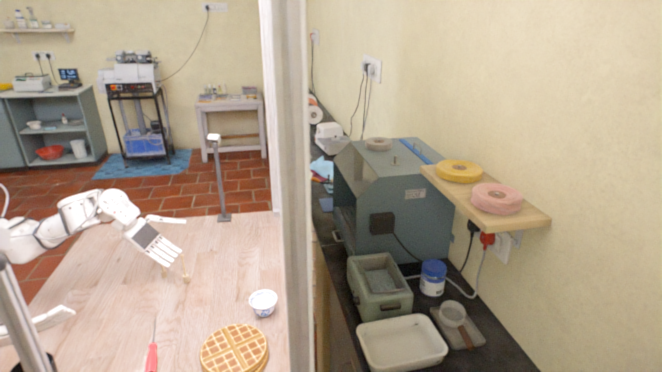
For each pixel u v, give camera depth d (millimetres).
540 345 984
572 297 869
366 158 1371
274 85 413
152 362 1034
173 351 1101
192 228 1690
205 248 1554
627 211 724
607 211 764
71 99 4344
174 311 1241
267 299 1249
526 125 963
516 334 1073
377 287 1197
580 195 823
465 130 1234
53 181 3957
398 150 1445
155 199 3604
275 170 1719
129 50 4274
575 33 802
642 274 707
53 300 1288
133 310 1245
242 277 1392
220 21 4338
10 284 501
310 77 4031
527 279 1009
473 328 1111
